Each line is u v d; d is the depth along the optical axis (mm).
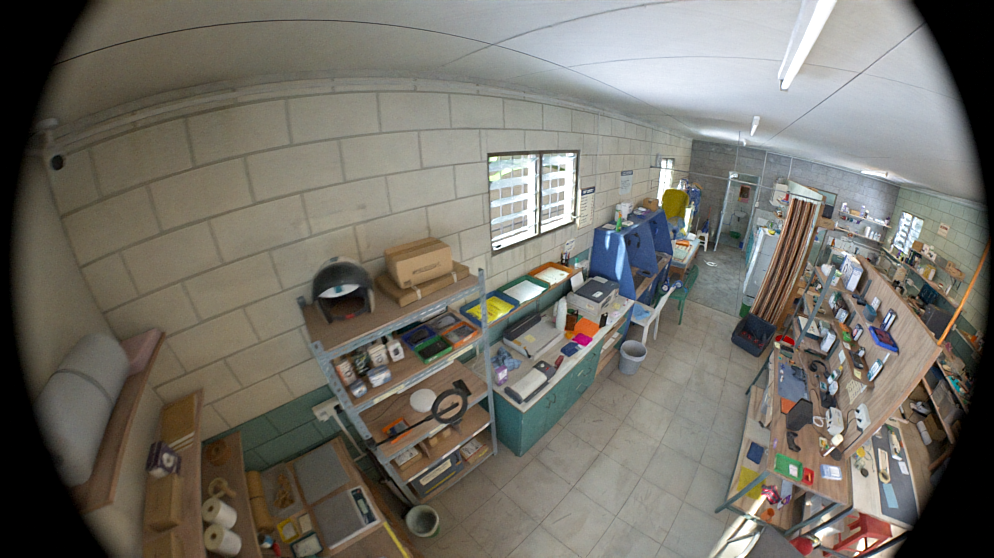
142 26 171
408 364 1207
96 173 347
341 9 446
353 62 838
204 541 368
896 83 255
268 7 336
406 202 1332
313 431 1251
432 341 1342
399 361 1223
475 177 1588
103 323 425
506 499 1640
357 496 1008
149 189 521
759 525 1031
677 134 4580
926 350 435
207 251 741
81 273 352
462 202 1579
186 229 662
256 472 954
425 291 1151
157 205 557
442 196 1472
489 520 1491
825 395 1179
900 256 2182
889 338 735
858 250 3383
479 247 1781
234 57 481
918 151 561
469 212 1638
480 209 1691
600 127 2409
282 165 875
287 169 894
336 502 944
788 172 4315
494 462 1934
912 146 560
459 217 1597
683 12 455
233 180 753
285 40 508
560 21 631
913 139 481
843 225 3584
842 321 1386
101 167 357
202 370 780
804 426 1078
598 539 1297
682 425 2035
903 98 286
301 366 1141
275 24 411
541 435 2042
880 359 802
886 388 660
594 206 2715
